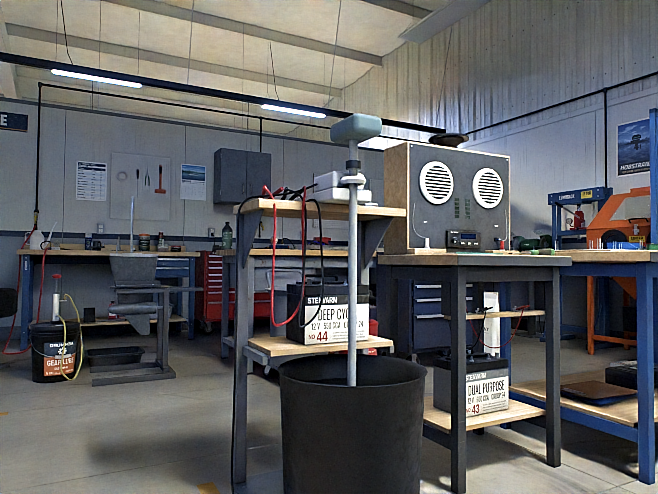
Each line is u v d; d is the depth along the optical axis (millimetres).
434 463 1975
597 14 5186
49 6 6951
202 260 5430
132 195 5449
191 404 2761
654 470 1809
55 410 2630
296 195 1774
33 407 2680
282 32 7954
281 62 8796
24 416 2525
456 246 2060
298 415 1432
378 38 8083
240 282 1779
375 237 1960
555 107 5642
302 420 1420
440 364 2005
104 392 2997
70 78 9172
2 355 4128
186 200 5749
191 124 5791
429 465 1955
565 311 5456
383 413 1379
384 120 5789
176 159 5708
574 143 5405
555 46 5661
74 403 2761
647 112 4724
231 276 4058
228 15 7390
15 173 4960
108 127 5375
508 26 6261
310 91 9842
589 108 5244
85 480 1796
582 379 2552
